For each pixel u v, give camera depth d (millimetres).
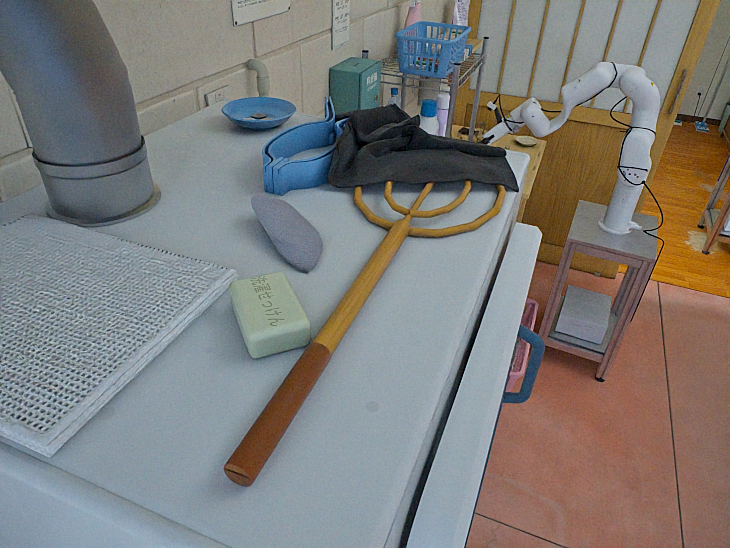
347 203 601
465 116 2791
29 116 484
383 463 324
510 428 2076
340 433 341
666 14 2244
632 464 1963
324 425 346
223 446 330
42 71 458
